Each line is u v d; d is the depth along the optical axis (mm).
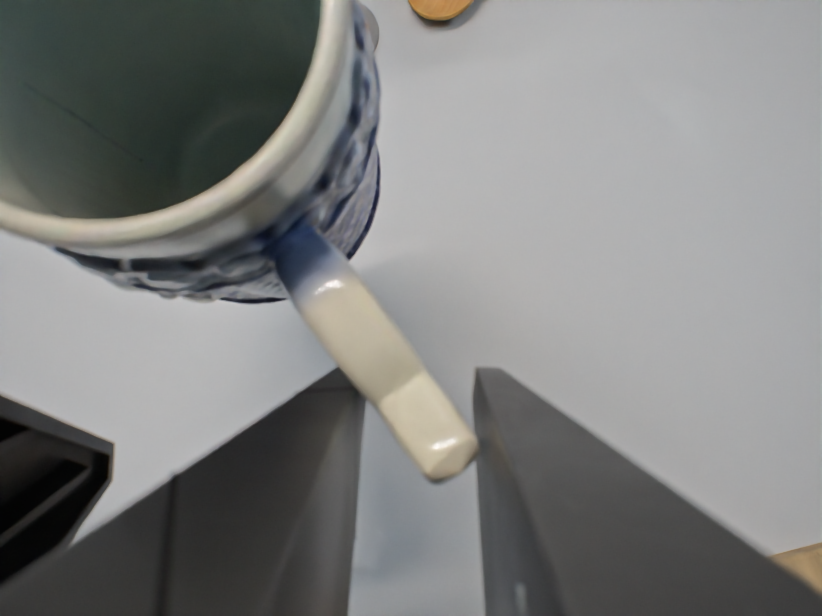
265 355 307
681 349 299
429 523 281
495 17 362
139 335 314
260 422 90
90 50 142
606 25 356
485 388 108
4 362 313
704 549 56
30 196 103
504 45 355
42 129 131
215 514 62
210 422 299
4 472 117
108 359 311
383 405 106
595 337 303
